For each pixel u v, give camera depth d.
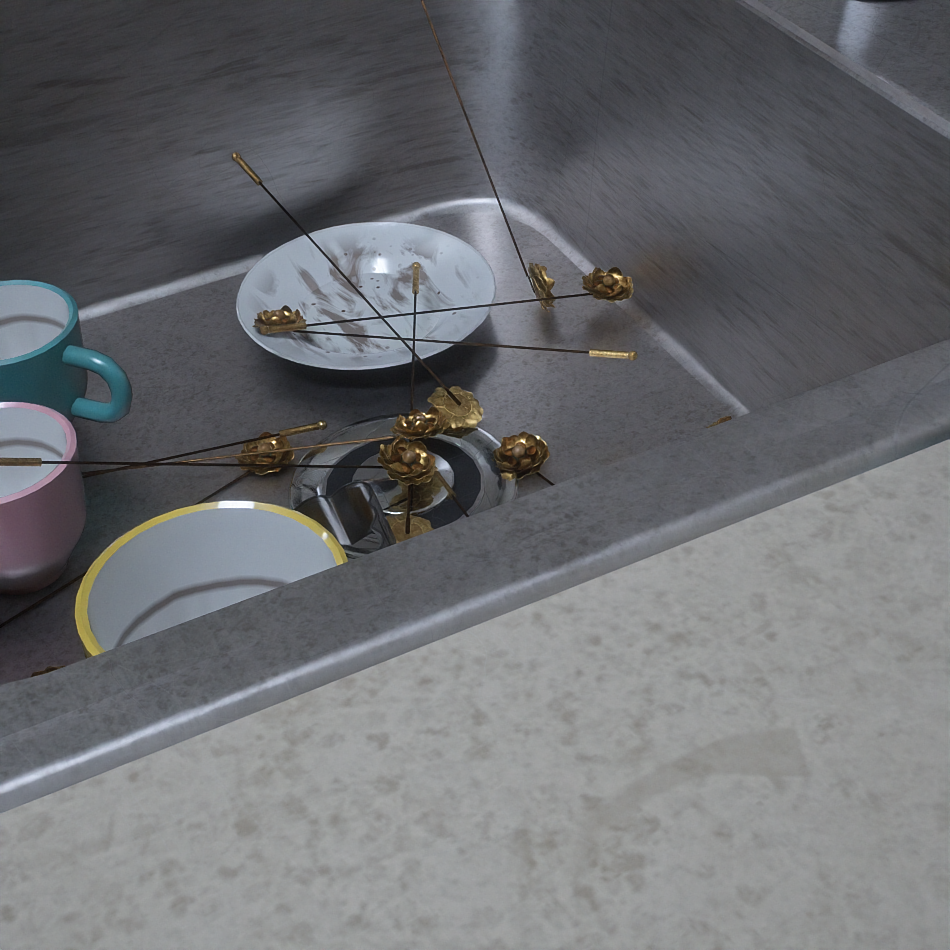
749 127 0.649
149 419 0.717
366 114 0.795
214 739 0.367
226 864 0.341
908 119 0.565
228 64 0.752
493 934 0.326
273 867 0.340
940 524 0.409
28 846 0.347
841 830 0.341
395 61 0.788
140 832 0.349
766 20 0.621
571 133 0.776
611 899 0.331
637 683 0.374
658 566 0.402
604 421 0.703
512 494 0.668
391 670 0.380
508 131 0.813
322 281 0.781
